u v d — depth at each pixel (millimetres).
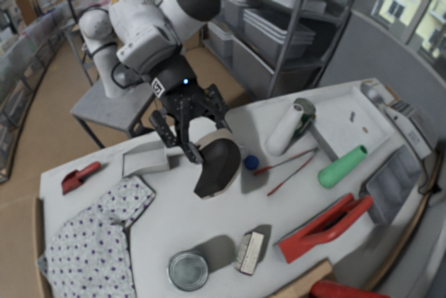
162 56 238
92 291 270
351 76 1218
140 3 211
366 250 345
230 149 258
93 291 271
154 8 226
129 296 282
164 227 381
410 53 649
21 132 1507
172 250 354
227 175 235
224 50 2071
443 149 588
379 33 809
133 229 371
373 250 342
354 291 186
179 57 245
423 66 594
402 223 375
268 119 575
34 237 288
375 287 317
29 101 1755
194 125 545
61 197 388
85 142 1482
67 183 411
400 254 357
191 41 2340
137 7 209
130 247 347
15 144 1371
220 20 1705
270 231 386
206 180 239
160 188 432
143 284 305
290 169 478
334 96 658
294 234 336
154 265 332
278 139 449
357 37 1001
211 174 240
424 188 444
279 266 341
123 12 208
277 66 1190
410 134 551
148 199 405
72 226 337
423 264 191
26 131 1519
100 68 573
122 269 313
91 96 703
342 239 369
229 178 235
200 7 249
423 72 610
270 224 395
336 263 335
